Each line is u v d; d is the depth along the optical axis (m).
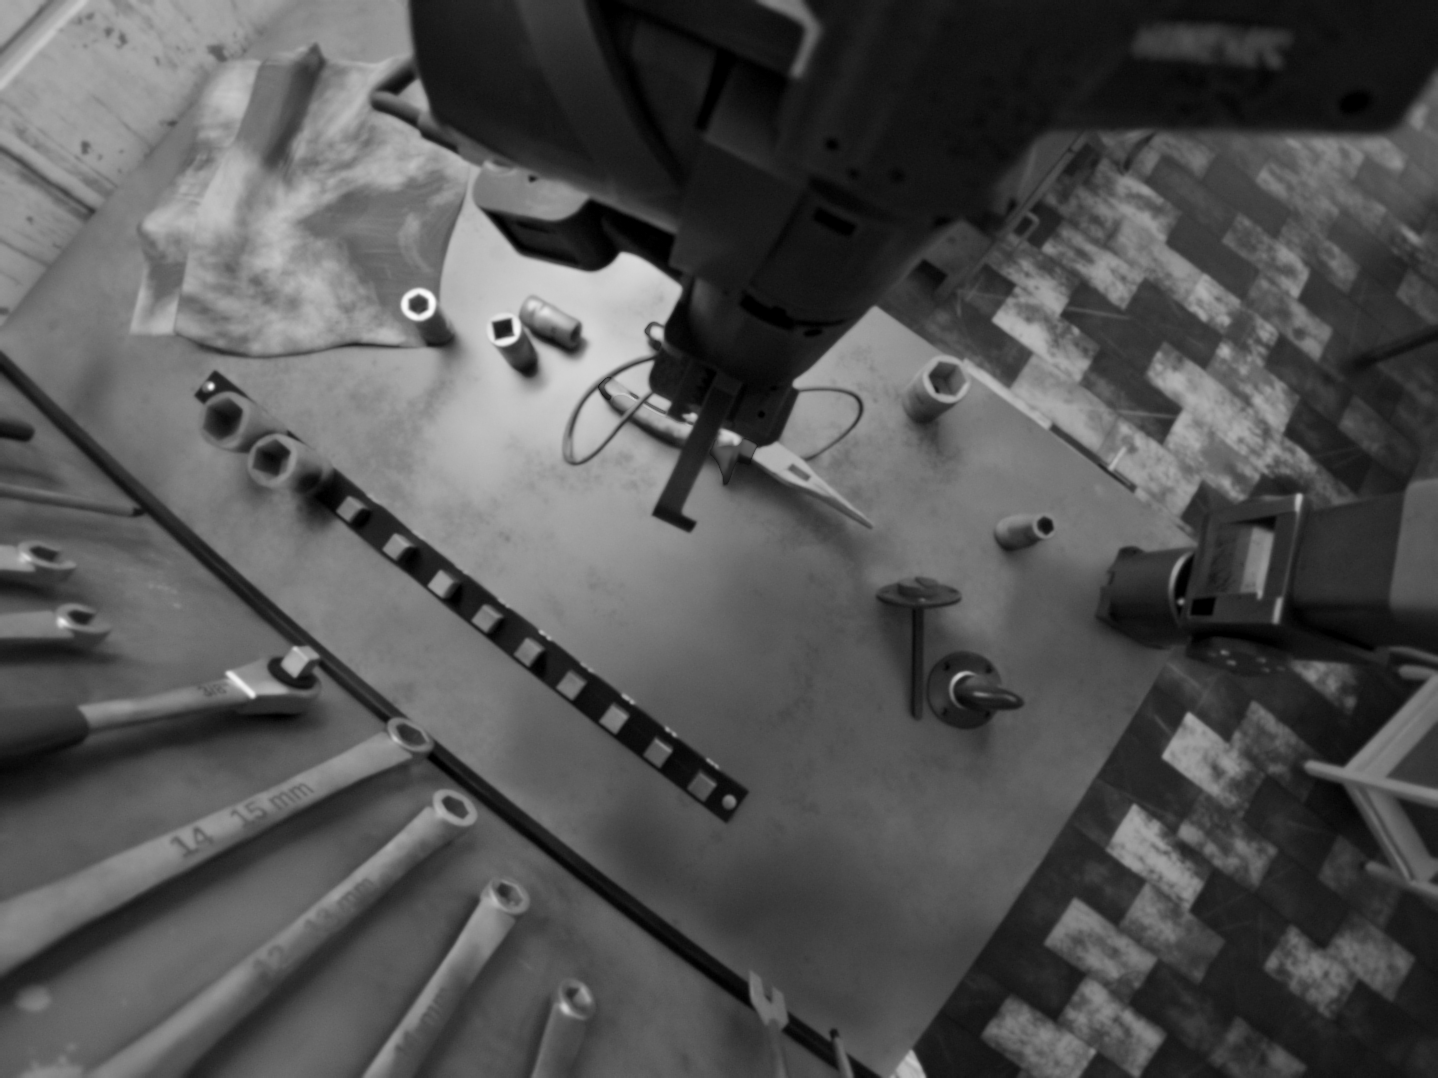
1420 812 1.149
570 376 0.368
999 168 0.070
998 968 1.296
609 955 0.245
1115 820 1.336
